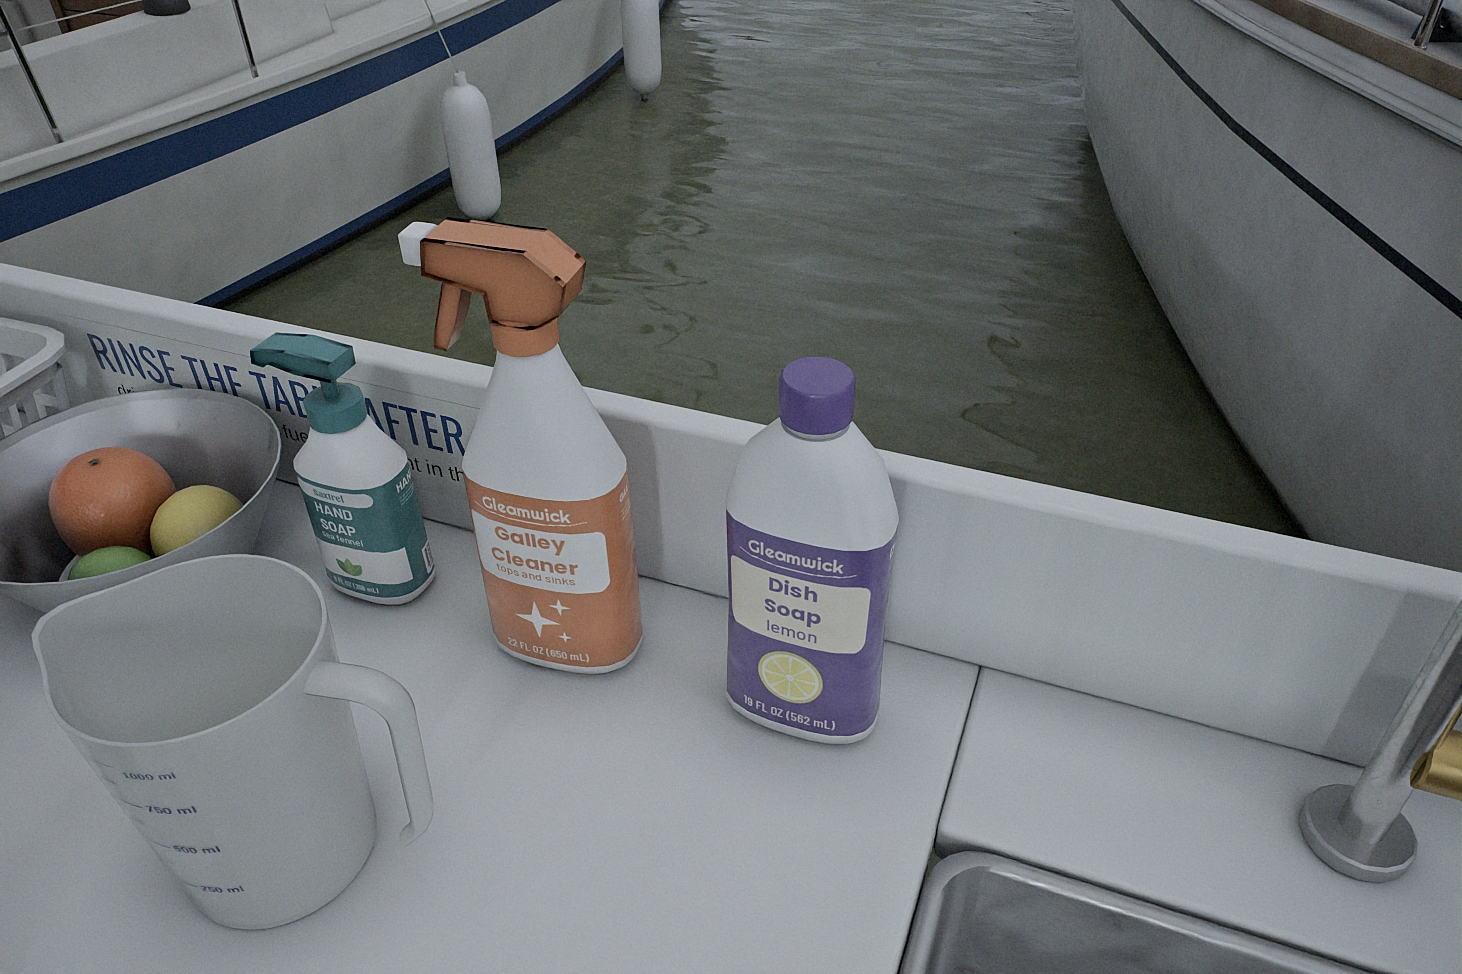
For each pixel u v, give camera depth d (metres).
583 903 0.523
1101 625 0.588
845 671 0.554
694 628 0.670
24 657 0.656
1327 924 0.511
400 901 0.525
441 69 4.876
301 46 4.333
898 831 0.553
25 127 3.377
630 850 0.546
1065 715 0.612
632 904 0.523
